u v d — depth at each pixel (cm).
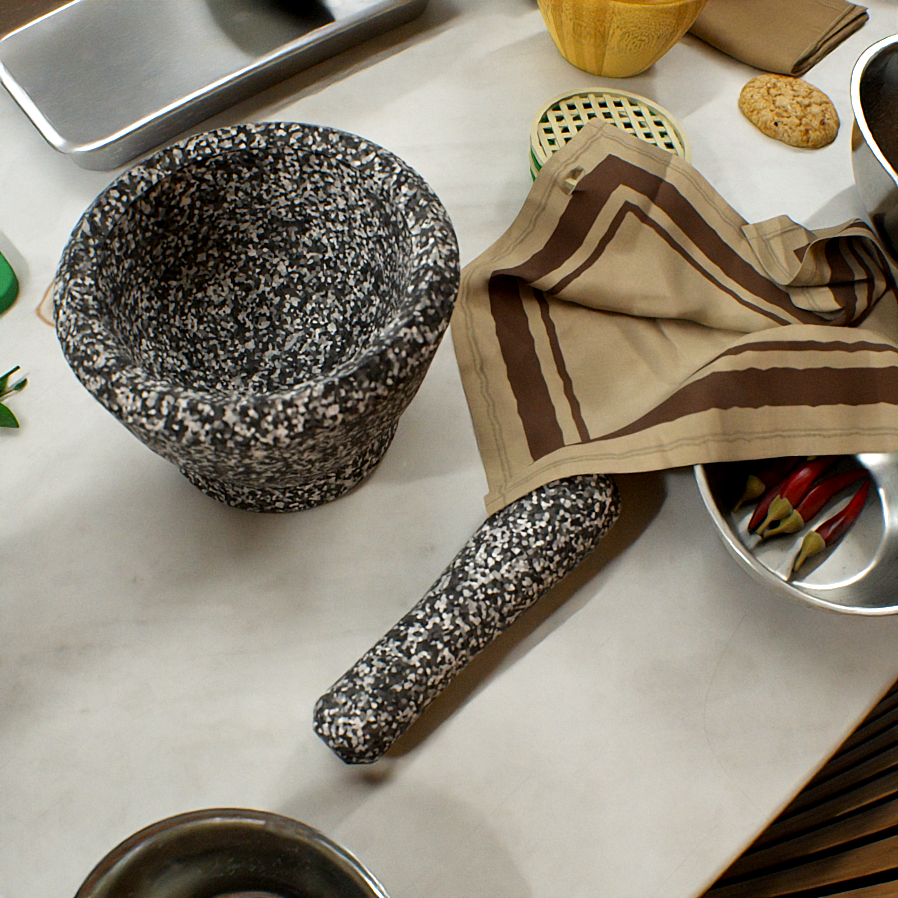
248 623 41.8
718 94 60.1
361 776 38.8
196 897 35.5
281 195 42.5
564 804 38.5
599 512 40.7
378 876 36.8
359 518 44.5
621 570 43.6
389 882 36.7
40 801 37.5
